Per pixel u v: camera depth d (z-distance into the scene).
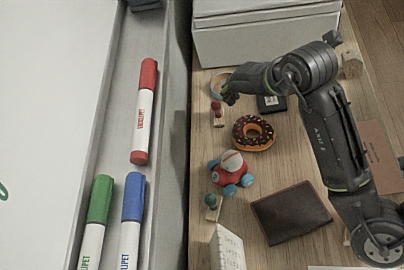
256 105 0.912
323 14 0.838
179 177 0.805
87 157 0.353
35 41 0.289
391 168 0.756
